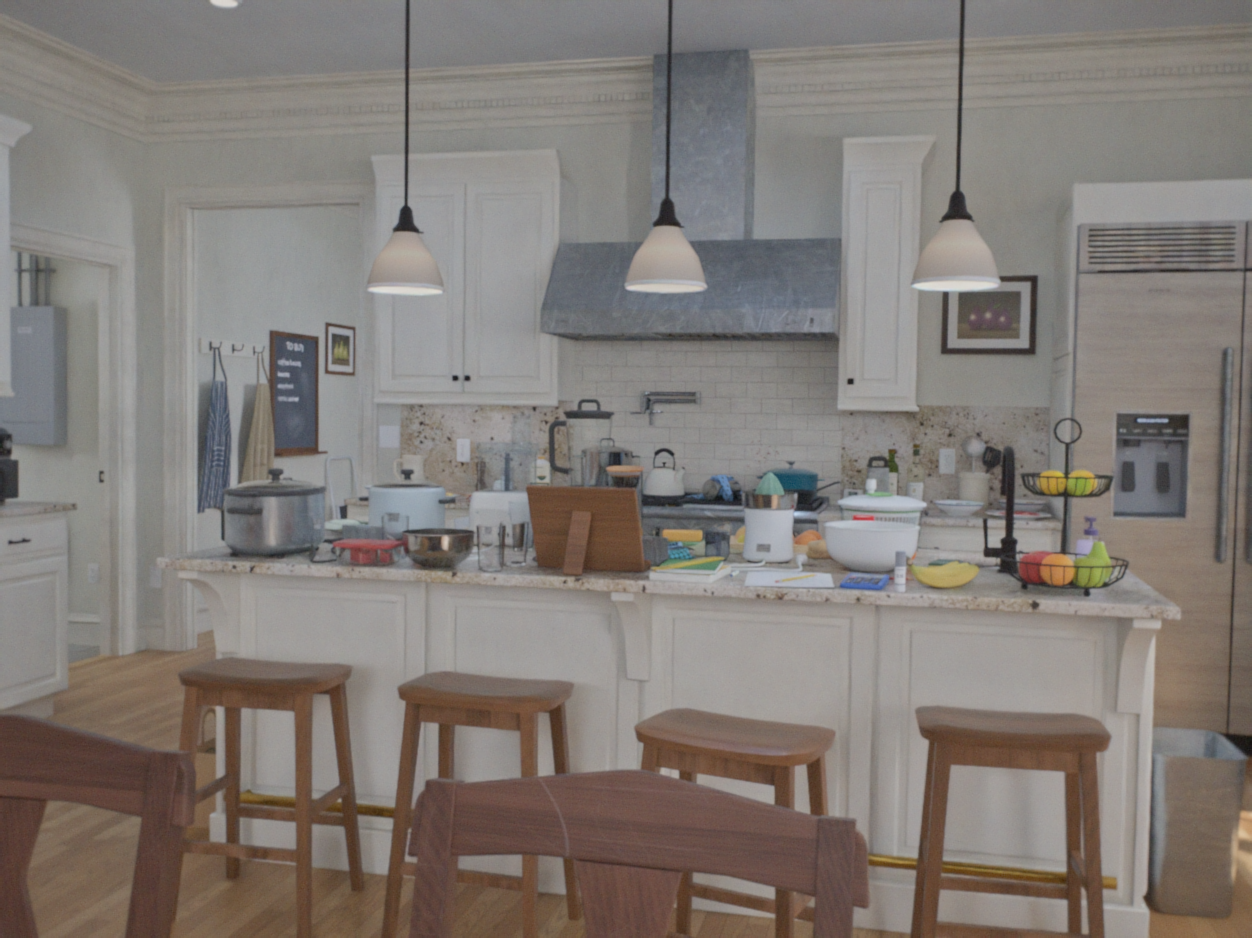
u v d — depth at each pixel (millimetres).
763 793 3197
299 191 6318
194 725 3111
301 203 6334
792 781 2492
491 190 5729
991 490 5562
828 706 3148
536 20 5110
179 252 6508
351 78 5979
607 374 5973
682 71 5529
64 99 5896
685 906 2869
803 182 5727
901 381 5324
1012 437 5532
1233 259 4676
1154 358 4748
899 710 3109
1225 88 5272
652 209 5586
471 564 3248
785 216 5753
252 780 3558
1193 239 5119
